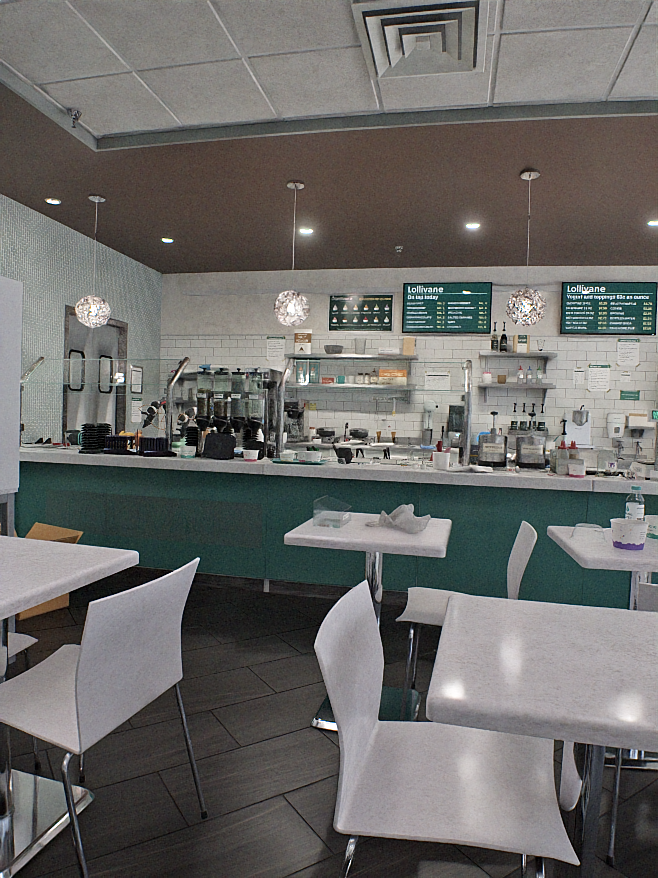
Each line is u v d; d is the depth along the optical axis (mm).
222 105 3251
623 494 3378
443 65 2771
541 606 1340
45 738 1271
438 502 3603
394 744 1320
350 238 5486
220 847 1538
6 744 1567
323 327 6713
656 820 1672
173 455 4030
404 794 1131
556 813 1071
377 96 3128
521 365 6270
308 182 4178
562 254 5727
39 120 3307
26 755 1913
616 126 3180
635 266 6001
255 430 4193
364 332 6601
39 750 1948
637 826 1647
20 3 2388
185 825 1619
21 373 4823
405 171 3932
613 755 1978
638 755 1977
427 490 3615
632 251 5507
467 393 3765
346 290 6612
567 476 3391
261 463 3724
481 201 4423
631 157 3548
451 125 3274
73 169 4012
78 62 2836
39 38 2636
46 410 5153
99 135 3650
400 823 1039
